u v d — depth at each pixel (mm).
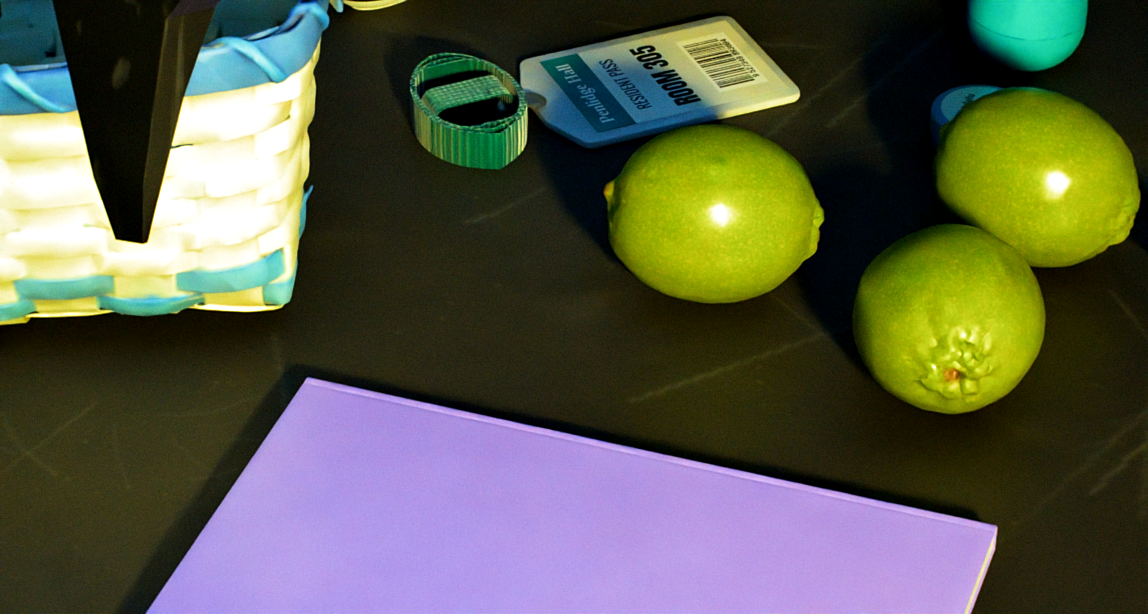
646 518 993
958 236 1033
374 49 1235
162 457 1032
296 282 1111
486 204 1150
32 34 1135
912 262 1027
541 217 1143
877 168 1169
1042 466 1030
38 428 1044
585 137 1179
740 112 1197
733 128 1079
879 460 1032
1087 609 974
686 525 990
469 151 1165
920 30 1248
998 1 1198
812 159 1174
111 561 991
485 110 1198
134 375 1068
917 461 1032
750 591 965
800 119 1196
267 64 1000
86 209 1033
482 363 1074
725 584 968
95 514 1009
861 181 1163
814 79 1219
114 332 1087
